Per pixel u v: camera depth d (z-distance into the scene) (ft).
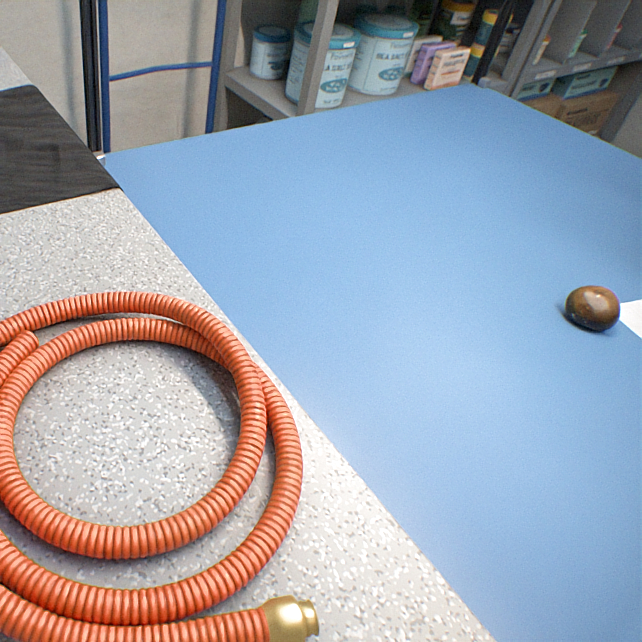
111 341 1.469
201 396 1.352
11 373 1.309
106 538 1.031
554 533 1.706
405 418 1.995
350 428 1.952
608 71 7.709
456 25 6.206
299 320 2.337
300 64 5.332
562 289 2.571
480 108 4.040
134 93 5.924
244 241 2.723
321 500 1.169
